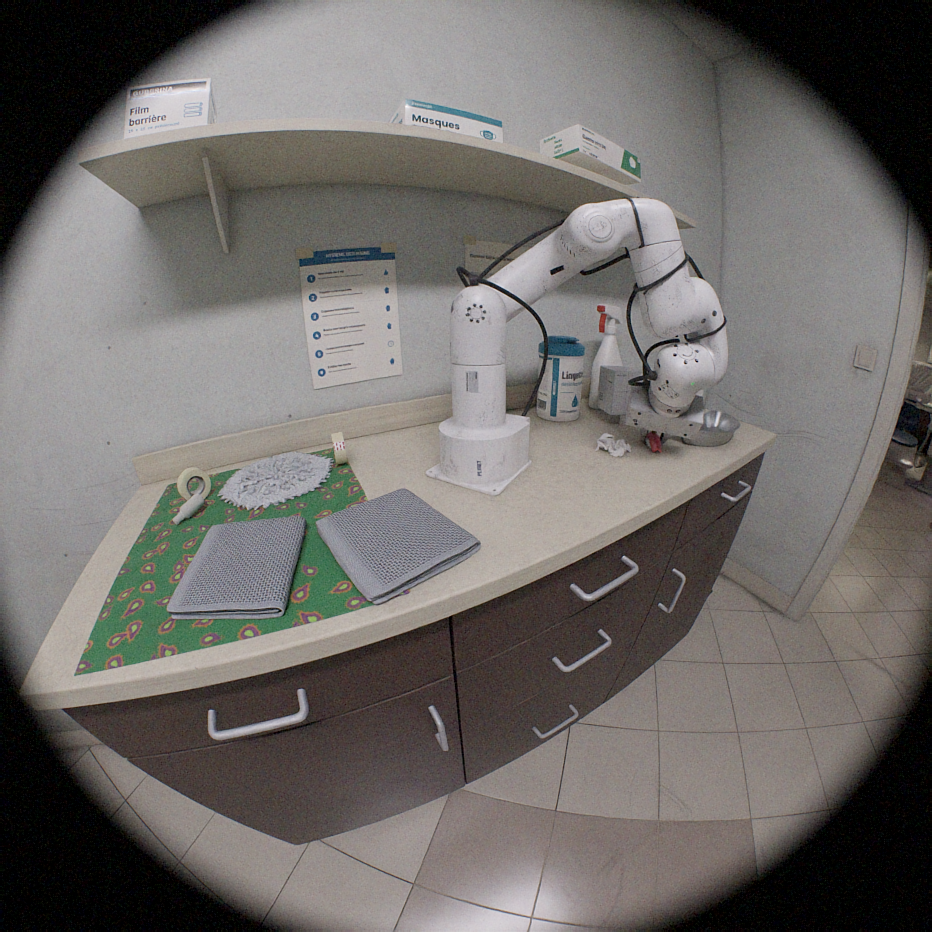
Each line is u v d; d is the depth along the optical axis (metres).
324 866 0.480
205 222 0.425
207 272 0.464
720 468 0.550
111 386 0.437
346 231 0.556
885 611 0.937
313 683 0.306
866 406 0.757
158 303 0.437
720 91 0.768
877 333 0.662
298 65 0.358
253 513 0.441
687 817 0.548
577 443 0.663
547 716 0.670
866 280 0.642
